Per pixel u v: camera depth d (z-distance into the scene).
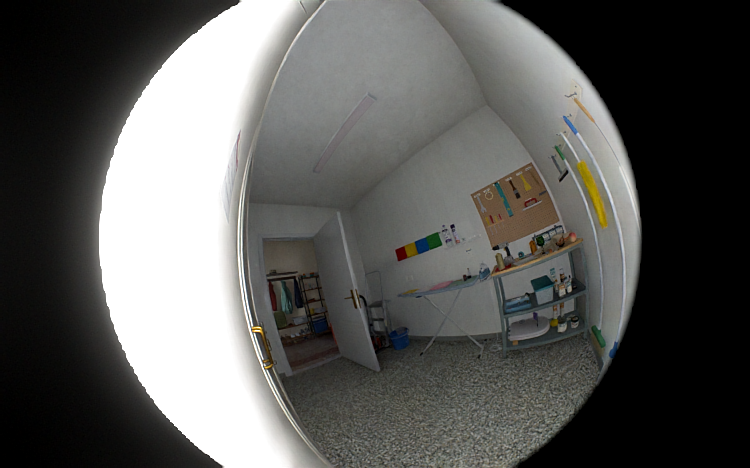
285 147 1.423
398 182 2.402
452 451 0.238
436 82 0.982
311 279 4.229
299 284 3.937
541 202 0.958
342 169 2.114
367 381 1.335
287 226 2.412
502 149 1.211
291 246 4.180
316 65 0.689
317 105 1.076
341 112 1.229
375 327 2.770
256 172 1.578
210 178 0.097
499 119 1.134
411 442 0.415
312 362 1.987
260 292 1.803
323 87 0.912
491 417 0.364
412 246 2.172
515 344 0.857
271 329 1.699
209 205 0.106
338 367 1.767
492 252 1.428
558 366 0.331
